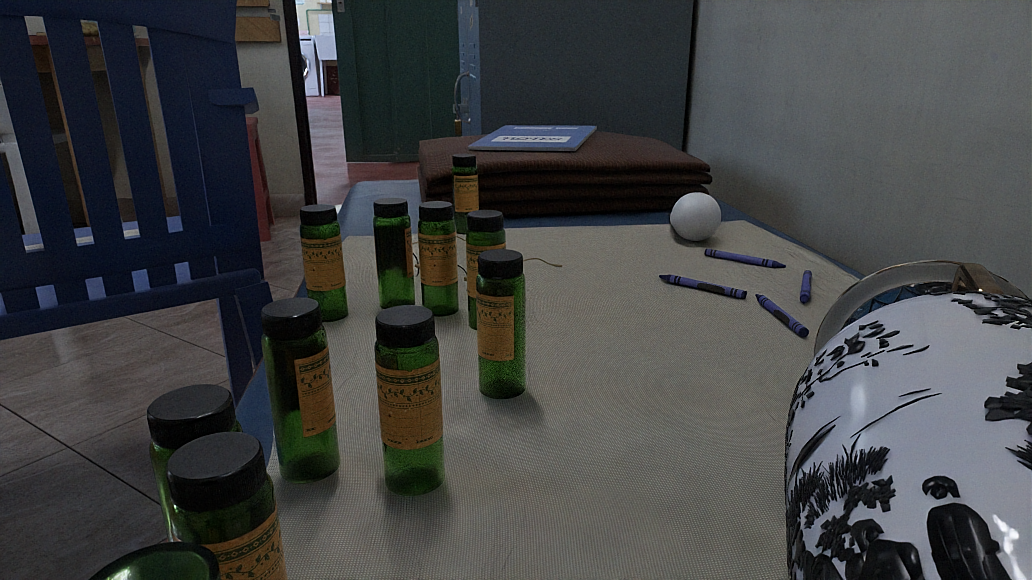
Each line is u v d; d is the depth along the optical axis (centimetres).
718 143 127.2
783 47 102.7
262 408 46.4
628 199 100.5
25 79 72.1
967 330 24.4
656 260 77.7
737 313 62.3
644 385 49.2
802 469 24.7
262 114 295.1
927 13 73.4
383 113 439.7
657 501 36.7
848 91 87.5
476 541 33.8
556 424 44.1
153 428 25.7
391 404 35.3
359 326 59.4
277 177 304.6
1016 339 23.3
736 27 117.8
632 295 66.9
